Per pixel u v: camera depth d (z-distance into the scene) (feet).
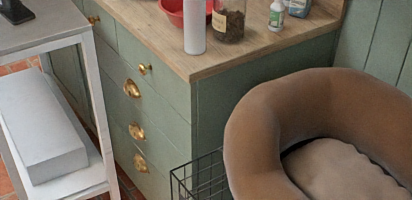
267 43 4.055
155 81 4.458
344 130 4.029
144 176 5.925
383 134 3.758
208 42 4.058
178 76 4.023
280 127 3.742
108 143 5.476
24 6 4.594
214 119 4.335
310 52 4.490
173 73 4.077
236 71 4.099
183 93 4.079
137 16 4.350
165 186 5.436
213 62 3.861
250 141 3.460
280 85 3.758
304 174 3.763
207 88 4.035
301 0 4.202
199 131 4.324
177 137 4.576
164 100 4.470
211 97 4.132
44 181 5.874
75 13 4.553
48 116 6.197
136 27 4.221
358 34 4.320
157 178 5.550
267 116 3.560
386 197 3.618
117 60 5.048
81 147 5.817
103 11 4.805
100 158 6.240
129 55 4.718
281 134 3.806
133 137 5.656
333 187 3.650
